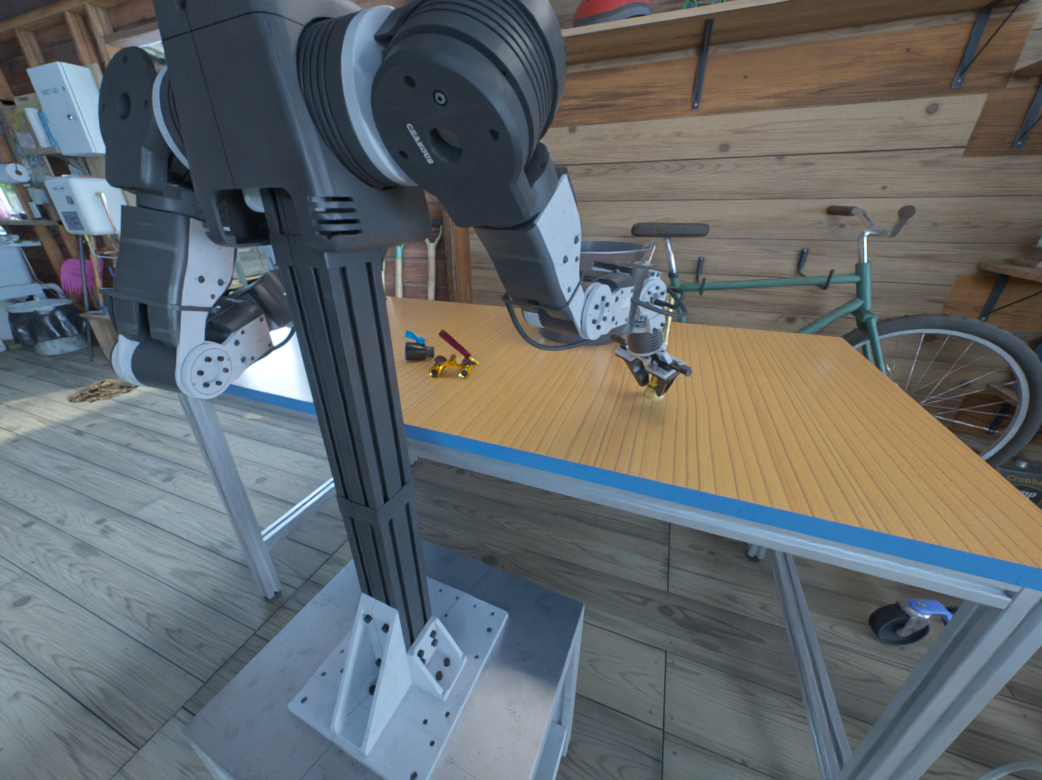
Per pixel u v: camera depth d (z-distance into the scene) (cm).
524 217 26.1
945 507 44.6
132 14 224.1
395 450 43.1
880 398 69.5
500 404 68.8
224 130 26.2
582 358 89.0
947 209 127.7
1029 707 92.8
